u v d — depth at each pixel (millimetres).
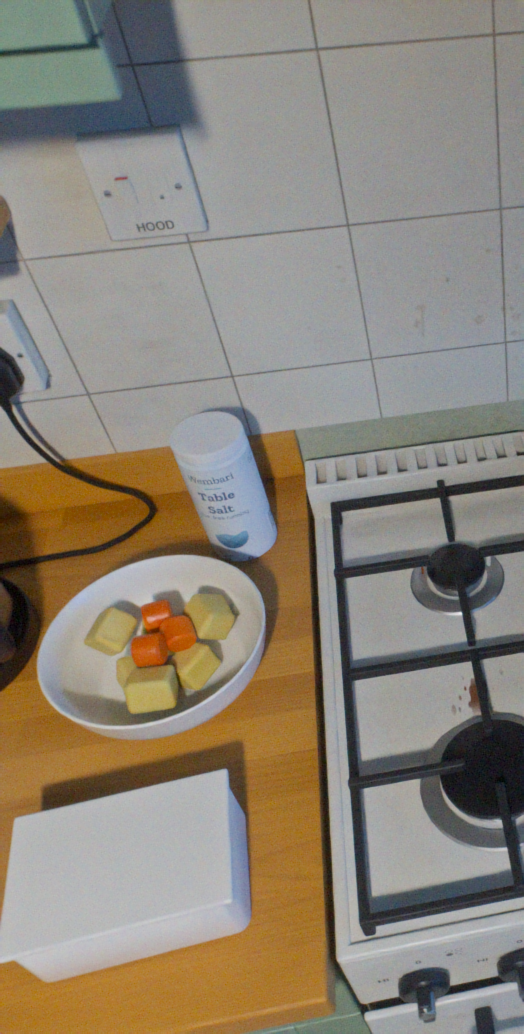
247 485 875
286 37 707
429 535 987
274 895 696
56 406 914
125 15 676
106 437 953
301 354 924
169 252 818
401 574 948
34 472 956
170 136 726
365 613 912
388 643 886
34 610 884
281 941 672
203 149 757
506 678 854
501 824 752
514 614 908
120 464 970
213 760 778
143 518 988
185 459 831
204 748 787
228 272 843
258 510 905
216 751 785
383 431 1028
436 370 971
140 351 886
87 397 913
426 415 1023
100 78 456
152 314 859
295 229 824
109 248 804
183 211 773
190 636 782
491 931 690
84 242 796
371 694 844
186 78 715
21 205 763
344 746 806
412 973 727
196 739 793
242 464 858
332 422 996
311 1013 657
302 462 1020
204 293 854
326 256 850
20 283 812
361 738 812
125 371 899
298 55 718
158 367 903
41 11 413
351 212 823
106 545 952
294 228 823
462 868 727
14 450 943
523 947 733
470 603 916
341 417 994
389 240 850
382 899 711
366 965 693
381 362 950
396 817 758
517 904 706
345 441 1028
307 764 774
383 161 794
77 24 419
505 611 911
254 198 796
